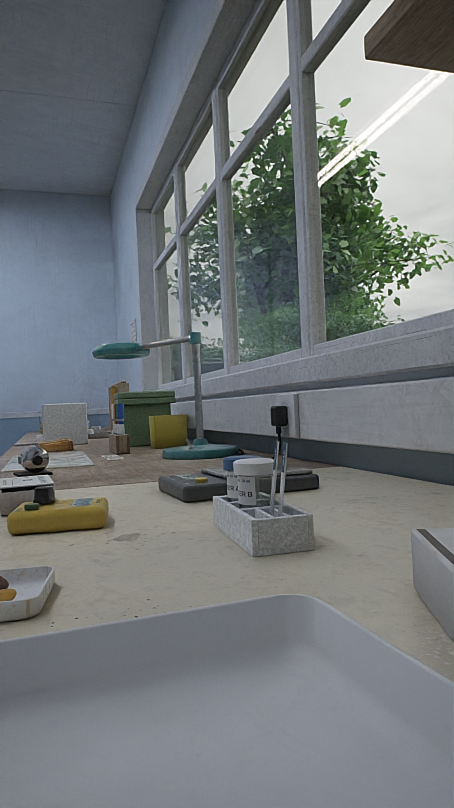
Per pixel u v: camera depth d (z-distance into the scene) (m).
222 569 0.395
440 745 0.169
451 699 0.167
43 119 2.905
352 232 19.511
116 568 0.409
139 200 2.866
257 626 0.247
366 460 0.920
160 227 3.017
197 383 1.323
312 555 0.420
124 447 1.488
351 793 0.159
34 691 0.215
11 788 0.168
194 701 0.213
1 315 3.757
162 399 1.795
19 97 2.694
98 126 3.001
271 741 0.186
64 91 2.661
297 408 1.067
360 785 0.162
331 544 0.450
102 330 3.952
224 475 0.723
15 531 0.534
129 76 2.565
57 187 3.785
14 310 3.781
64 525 0.540
